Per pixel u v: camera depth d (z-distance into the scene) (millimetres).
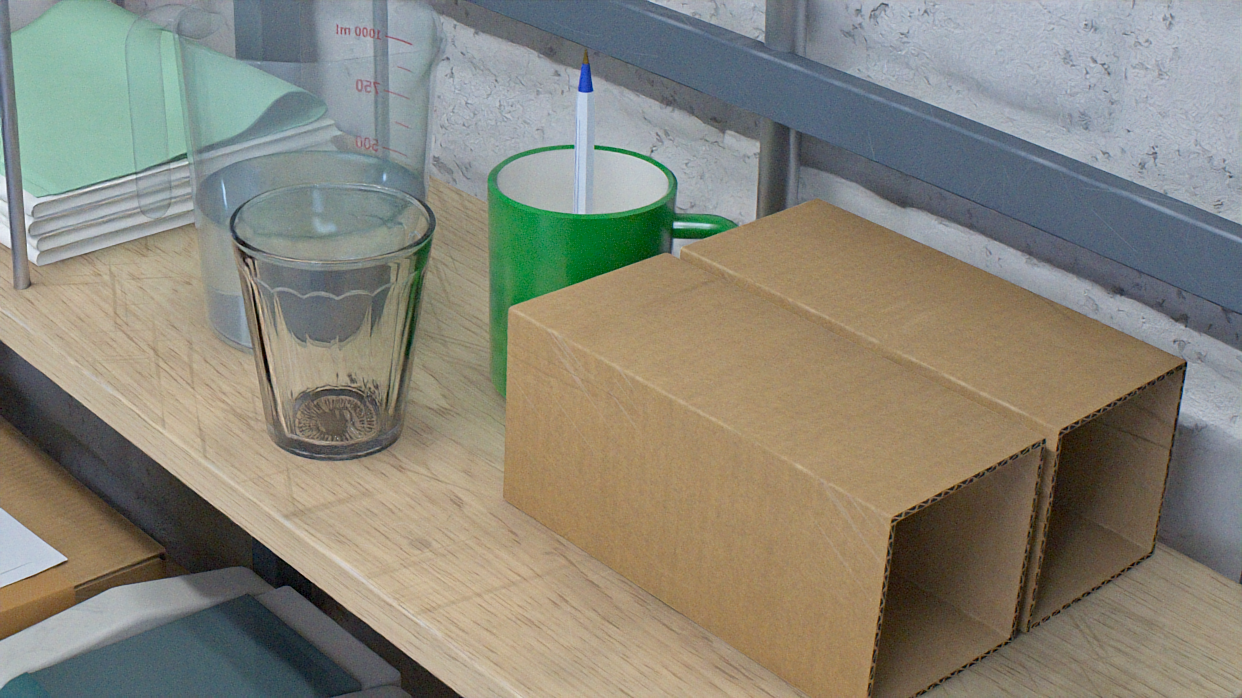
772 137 961
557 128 1146
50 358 1027
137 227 1135
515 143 1181
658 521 774
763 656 735
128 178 1119
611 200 950
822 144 971
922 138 866
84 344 1022
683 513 760
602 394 789
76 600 1405
